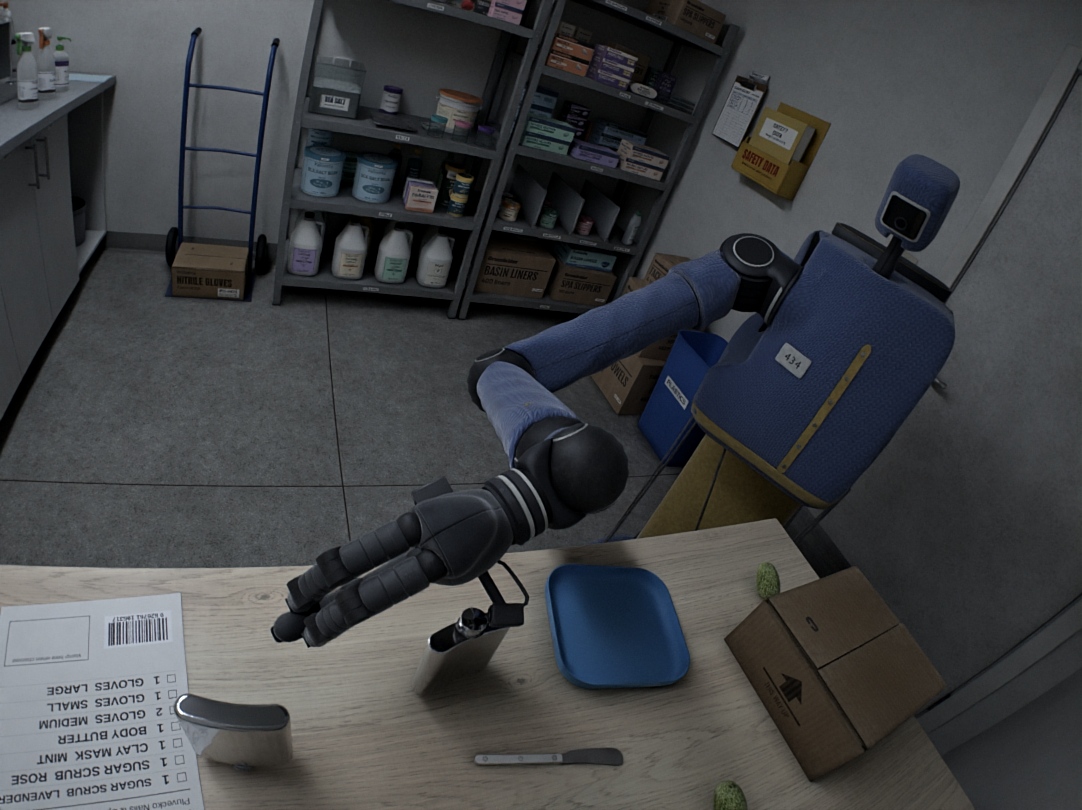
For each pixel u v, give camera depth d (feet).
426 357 8.348
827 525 6.409
